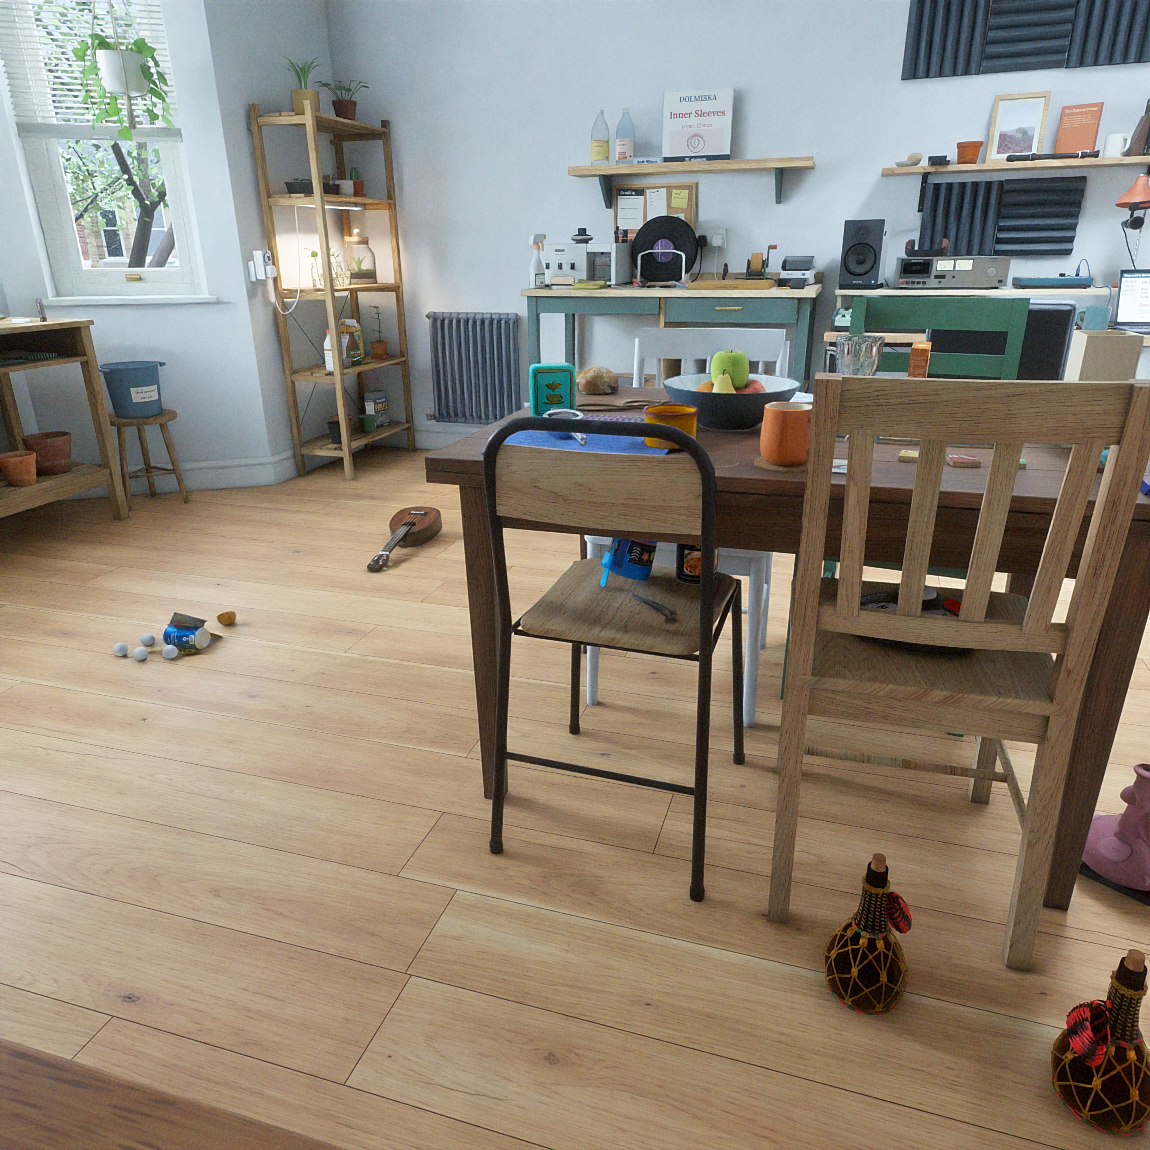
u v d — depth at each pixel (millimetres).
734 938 1439
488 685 1697
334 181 4466
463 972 1379
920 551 1204
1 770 1931
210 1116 306
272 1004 1327
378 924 1478
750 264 3946
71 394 3865
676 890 1546
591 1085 1194
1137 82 3423
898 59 3628
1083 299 3721
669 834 1692
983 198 3674
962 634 1238
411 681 2296
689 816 1744
